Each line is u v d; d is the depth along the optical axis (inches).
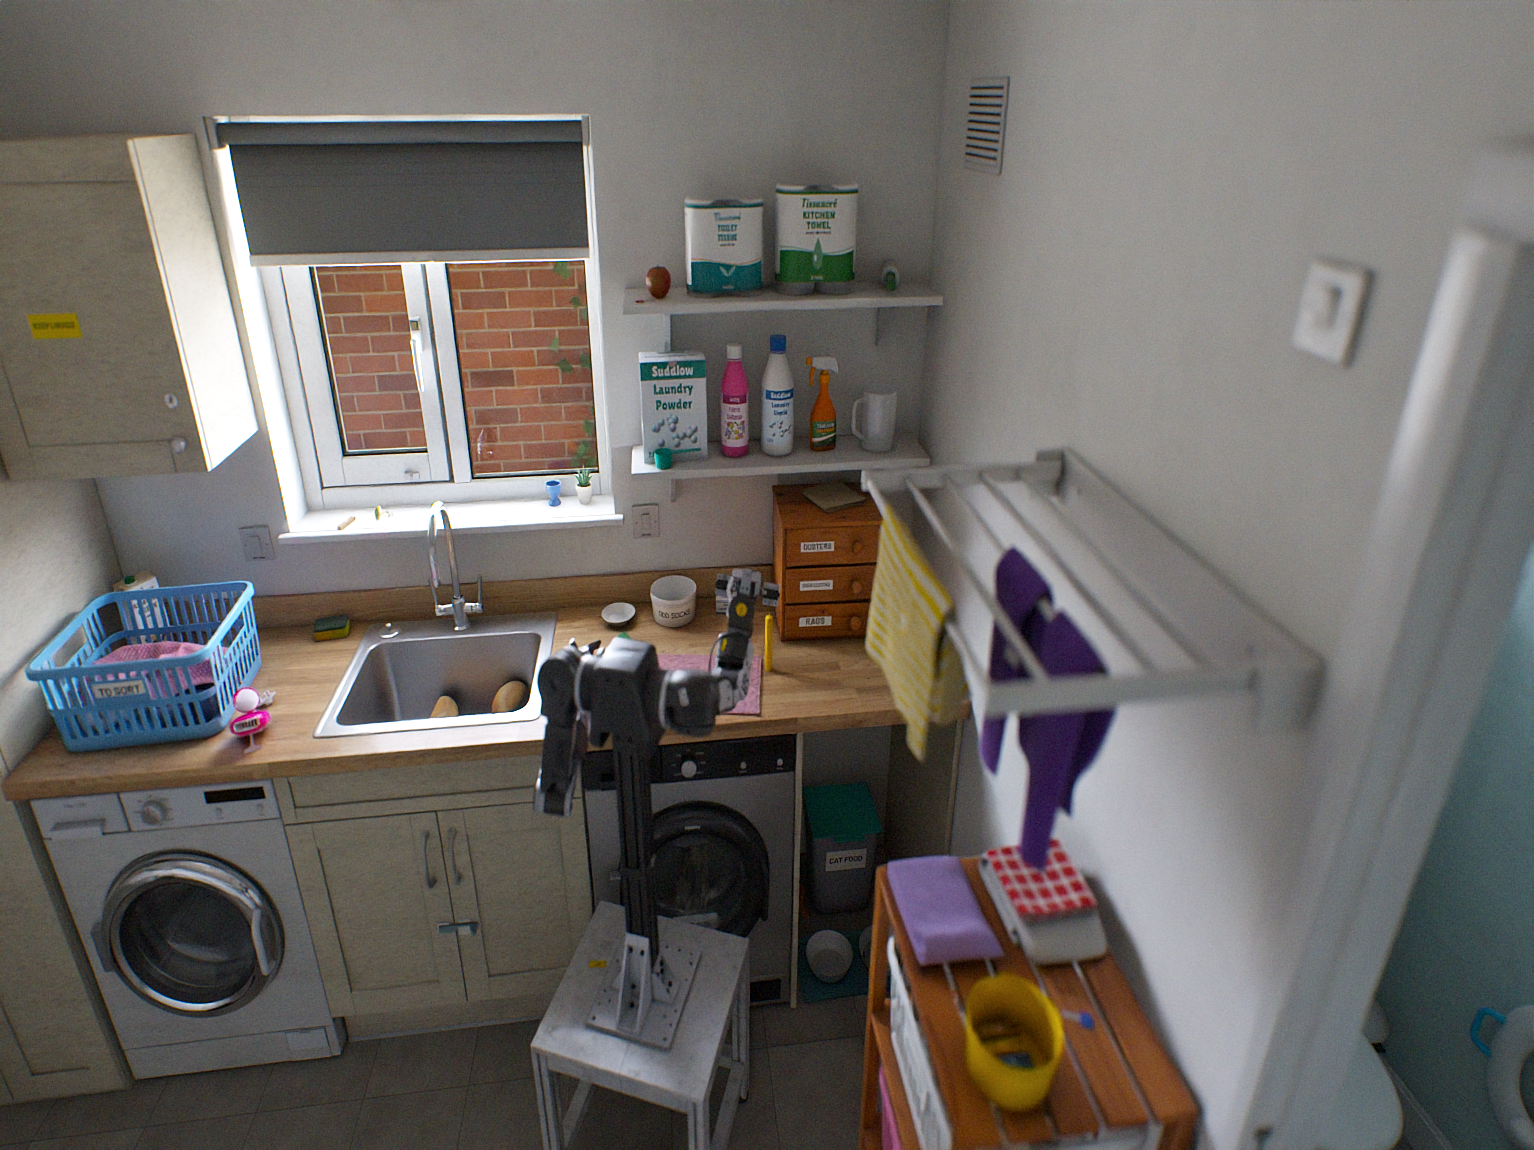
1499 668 78.20
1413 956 88.64
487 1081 95.30
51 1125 91.33
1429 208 34.02
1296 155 40.90
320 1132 90.66
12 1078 91.02
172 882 84.05
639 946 77.38
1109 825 61.12
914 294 89.28
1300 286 40.98
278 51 80.71
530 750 83.37
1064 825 68.21
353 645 97.19
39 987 87.61
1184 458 50.62
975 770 87.86
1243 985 46.26
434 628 100.04
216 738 83.23
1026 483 62.06
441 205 88.79
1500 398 32.08
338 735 83.36
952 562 92.33
